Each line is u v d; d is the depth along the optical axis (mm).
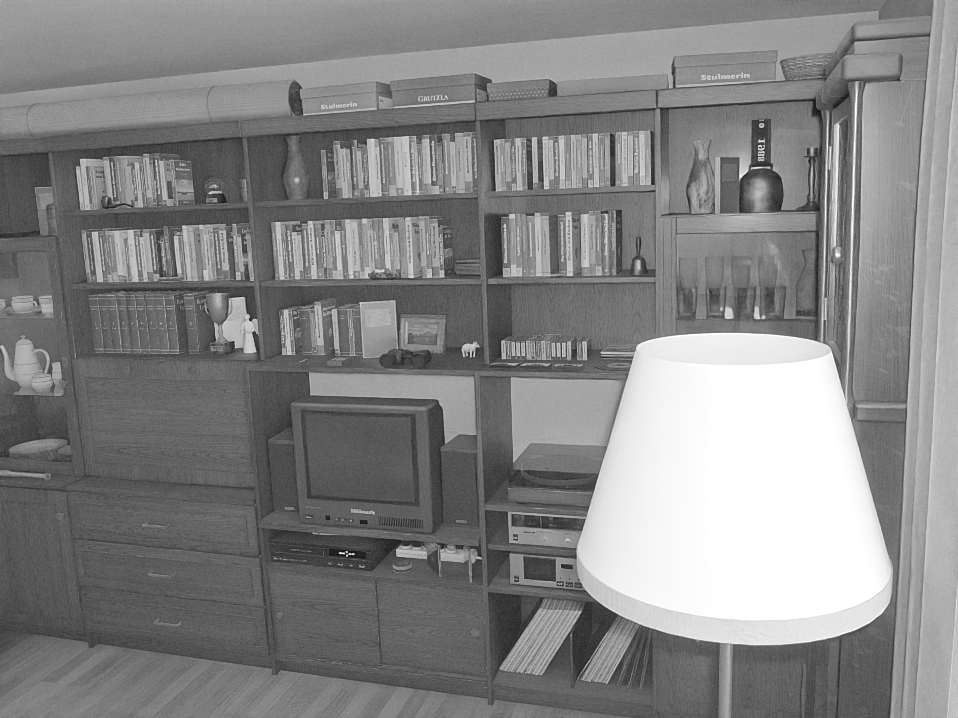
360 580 3220
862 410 1339
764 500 1001
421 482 3039
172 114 3290
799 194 2949
